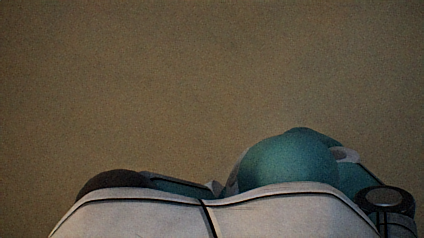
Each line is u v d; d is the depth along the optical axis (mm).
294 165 155
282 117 330
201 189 179
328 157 159
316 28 297
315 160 156
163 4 280
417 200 387
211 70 306
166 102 315
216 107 321
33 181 338
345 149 236
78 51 290
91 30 284
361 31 301
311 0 287
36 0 270
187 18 286
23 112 308
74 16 278
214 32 292
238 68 307
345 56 310
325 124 337
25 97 303
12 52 286
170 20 285
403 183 375
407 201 198
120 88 306
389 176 369
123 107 314
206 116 324
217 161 345
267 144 161
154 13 282
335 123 337
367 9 294
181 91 312
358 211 134
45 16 276
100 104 311
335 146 239
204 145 336
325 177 157
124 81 304
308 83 318
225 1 282
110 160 335
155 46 293
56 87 301
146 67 300
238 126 330
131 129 323
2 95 300
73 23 280
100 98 308
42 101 305
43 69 294
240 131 333
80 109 311
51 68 294
